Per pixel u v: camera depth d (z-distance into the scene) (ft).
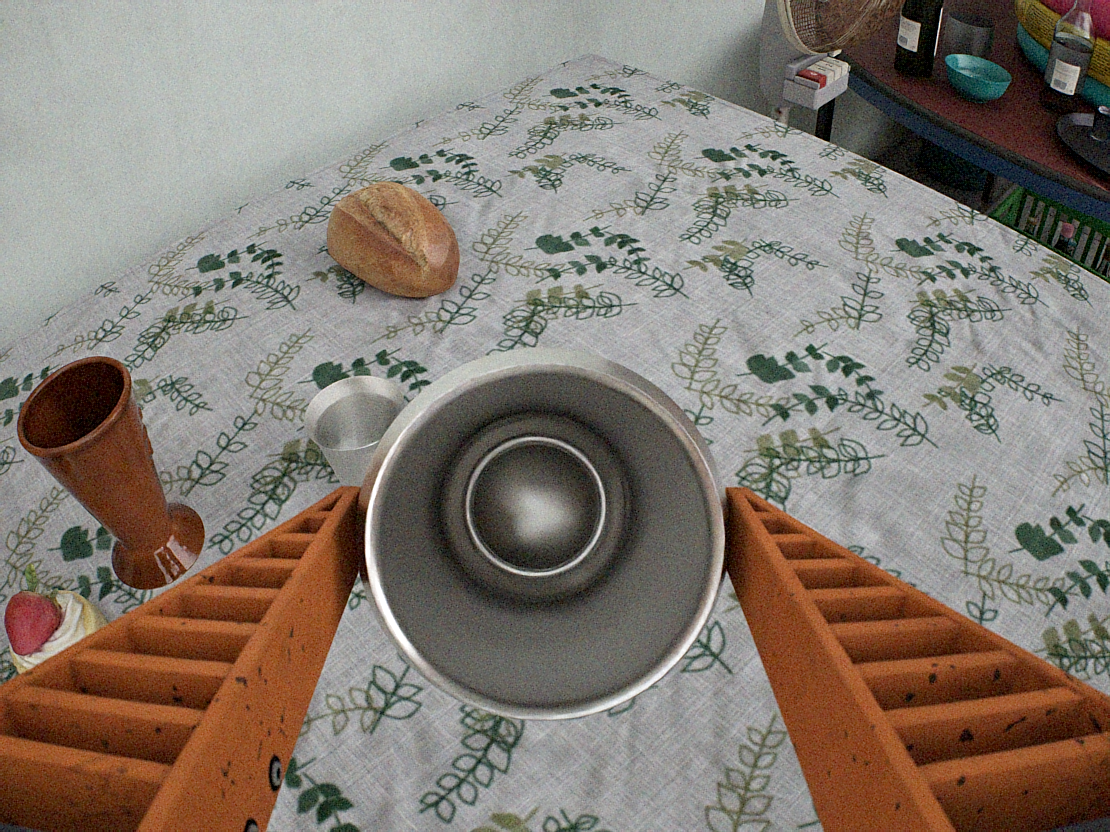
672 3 5.032
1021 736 0.267
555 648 0.681
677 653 0.426
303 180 3.000
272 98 3.490
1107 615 1.593
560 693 0.534
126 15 2.743
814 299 2.372
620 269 2.497
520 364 0.429
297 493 1.948
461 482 0.959
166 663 0.291
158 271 2.651
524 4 4.220
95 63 2.762
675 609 0.569
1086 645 1.550
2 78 2.496
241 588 0.358
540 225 2.681
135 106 3.009
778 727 1.503
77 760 0.225
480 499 0.952
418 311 2.400
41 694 0.258
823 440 1.996
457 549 0.949
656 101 3.318
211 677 0.287
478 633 0.685
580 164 2.954
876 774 0.249
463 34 4.059
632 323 2.321
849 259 2.507
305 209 2.846
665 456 0.645
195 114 3.247
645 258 2.532
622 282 2.452
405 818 1.407
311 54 3.504
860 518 1.830
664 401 0.474
